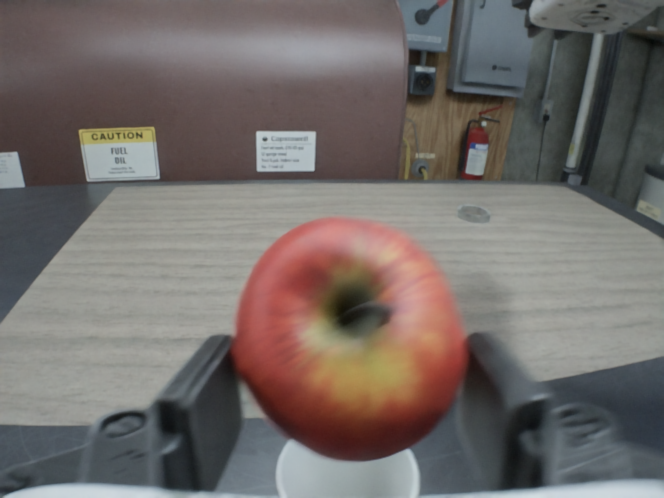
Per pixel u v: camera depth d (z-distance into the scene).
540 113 1.944
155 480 0.057
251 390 0.099
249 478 0.322
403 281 0.097
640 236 0.855
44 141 0.984
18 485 0.057
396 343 0.089
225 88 1.030
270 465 0.335
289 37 1.041
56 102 0.951
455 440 0.367
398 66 1.104
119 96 0.981
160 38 0.975
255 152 1.116
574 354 0.482
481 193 1.051
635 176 2.154
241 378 0.102
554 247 0.772
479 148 1.859
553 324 0.540
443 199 0.988
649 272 0.695
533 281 0.646
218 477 0.093
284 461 0.226
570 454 0.060
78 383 0.396
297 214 0.848
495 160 2.041
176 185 0.982
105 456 0.062
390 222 0.837
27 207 0.817
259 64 1.031
